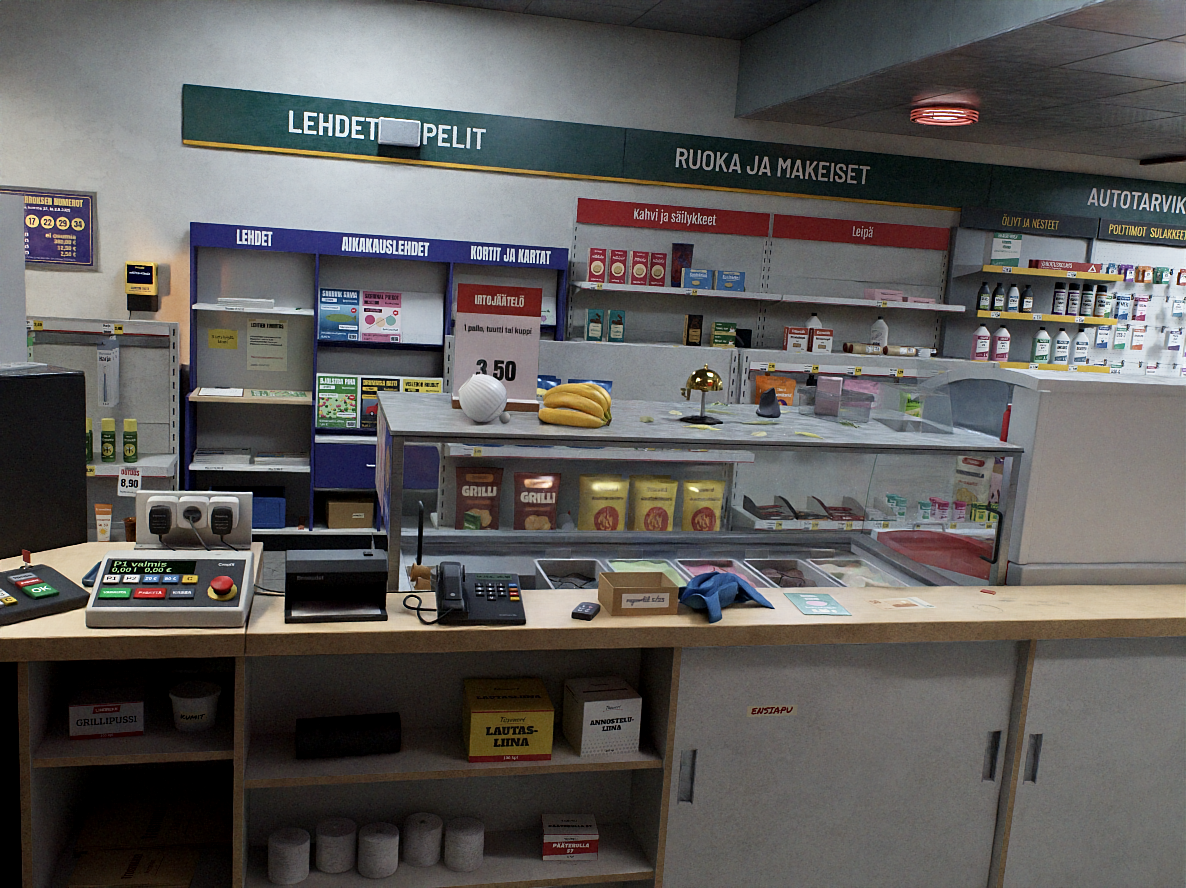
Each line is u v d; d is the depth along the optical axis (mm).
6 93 5480
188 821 2335
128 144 5653
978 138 6582
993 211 6810
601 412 2453
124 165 5666
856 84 5067
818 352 6382
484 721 2174
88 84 5560
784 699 2297
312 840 2322
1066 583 2692
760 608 2325
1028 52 4158
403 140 5847
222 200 5808
